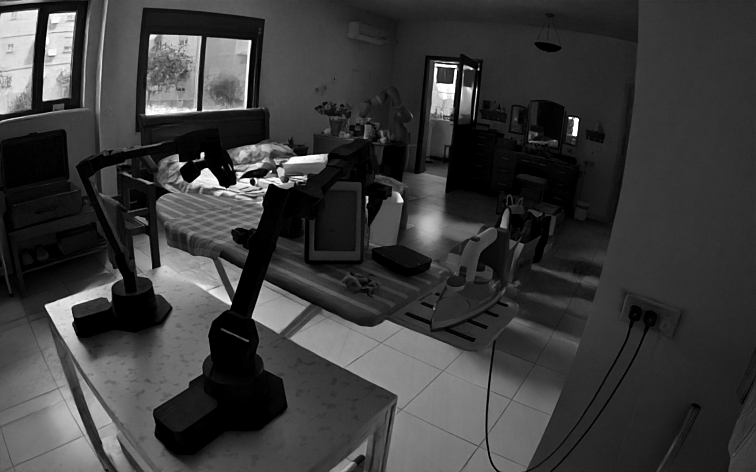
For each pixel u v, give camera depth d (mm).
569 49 5354
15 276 2529
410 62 7058
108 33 2585
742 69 606
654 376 923
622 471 1016
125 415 692
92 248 2795
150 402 744
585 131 5581
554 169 5512
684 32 679
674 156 790
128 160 4000
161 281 1249
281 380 867
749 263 705
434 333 824
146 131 3912
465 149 6612
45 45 2331
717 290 776
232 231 1134
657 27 720
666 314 872
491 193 6340
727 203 722
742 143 661
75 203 2505
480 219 5065
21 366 1645
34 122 2431
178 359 895
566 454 1095
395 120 5370
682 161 779
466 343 791
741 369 746
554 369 2203
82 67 2698
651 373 928
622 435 1005
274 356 961
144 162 1604
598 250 4377
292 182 3527
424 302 935
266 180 3543
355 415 799
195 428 656
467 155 6470
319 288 938
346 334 2442
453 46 6493
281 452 684
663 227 848
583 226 5323
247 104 5154
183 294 1189
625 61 4871
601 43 5013
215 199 1567
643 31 747
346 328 2505
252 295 764
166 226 1268
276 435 723
